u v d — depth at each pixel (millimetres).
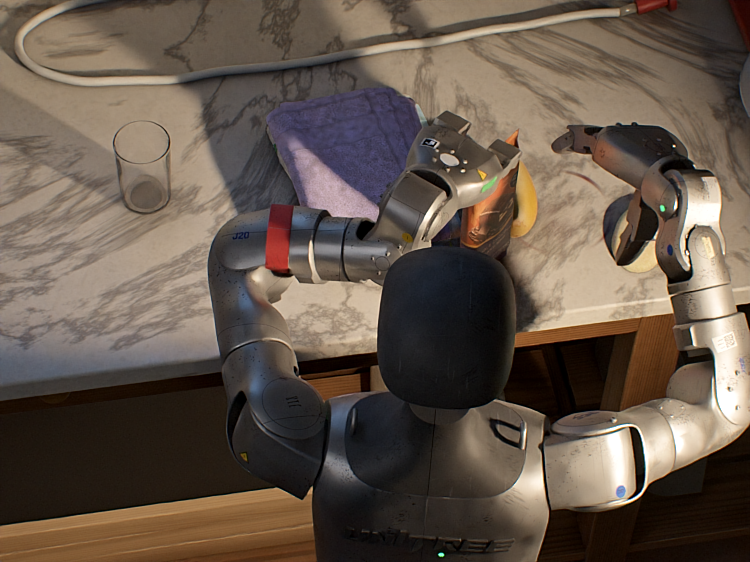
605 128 2048
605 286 2216
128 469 2753
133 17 2427
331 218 1907
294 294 2196
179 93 2359
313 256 1893
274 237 1896
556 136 2340
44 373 2125
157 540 2735
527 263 2231
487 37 2428
